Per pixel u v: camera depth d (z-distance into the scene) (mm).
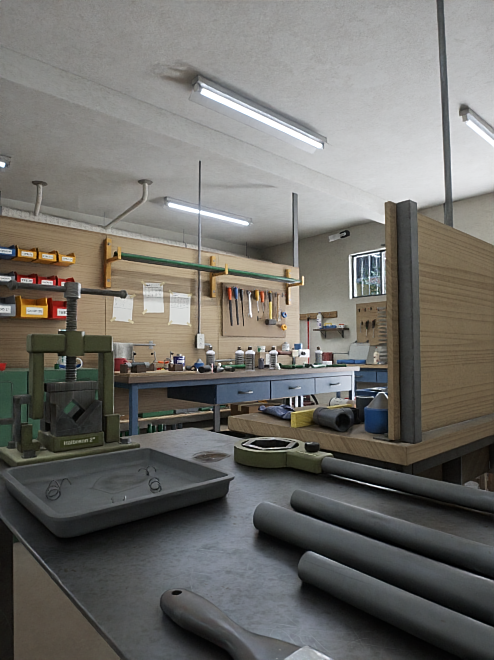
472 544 334
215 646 249
